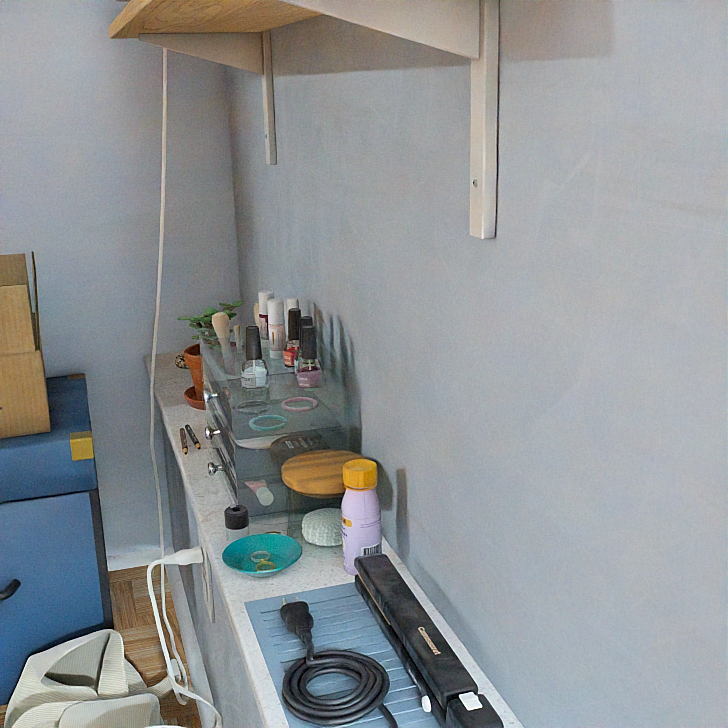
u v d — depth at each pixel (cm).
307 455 103.4
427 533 89.6
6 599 139.4
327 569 96.6
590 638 61.0
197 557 123.2
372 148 92.7
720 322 45.1
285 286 138.5
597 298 55.6
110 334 172.8
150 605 170.6
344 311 109.1
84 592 142.9
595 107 53.5
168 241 171.5
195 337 144.4
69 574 141.3
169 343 176.7
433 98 76.4
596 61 52.9
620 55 50.6
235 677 109.2
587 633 61.3
